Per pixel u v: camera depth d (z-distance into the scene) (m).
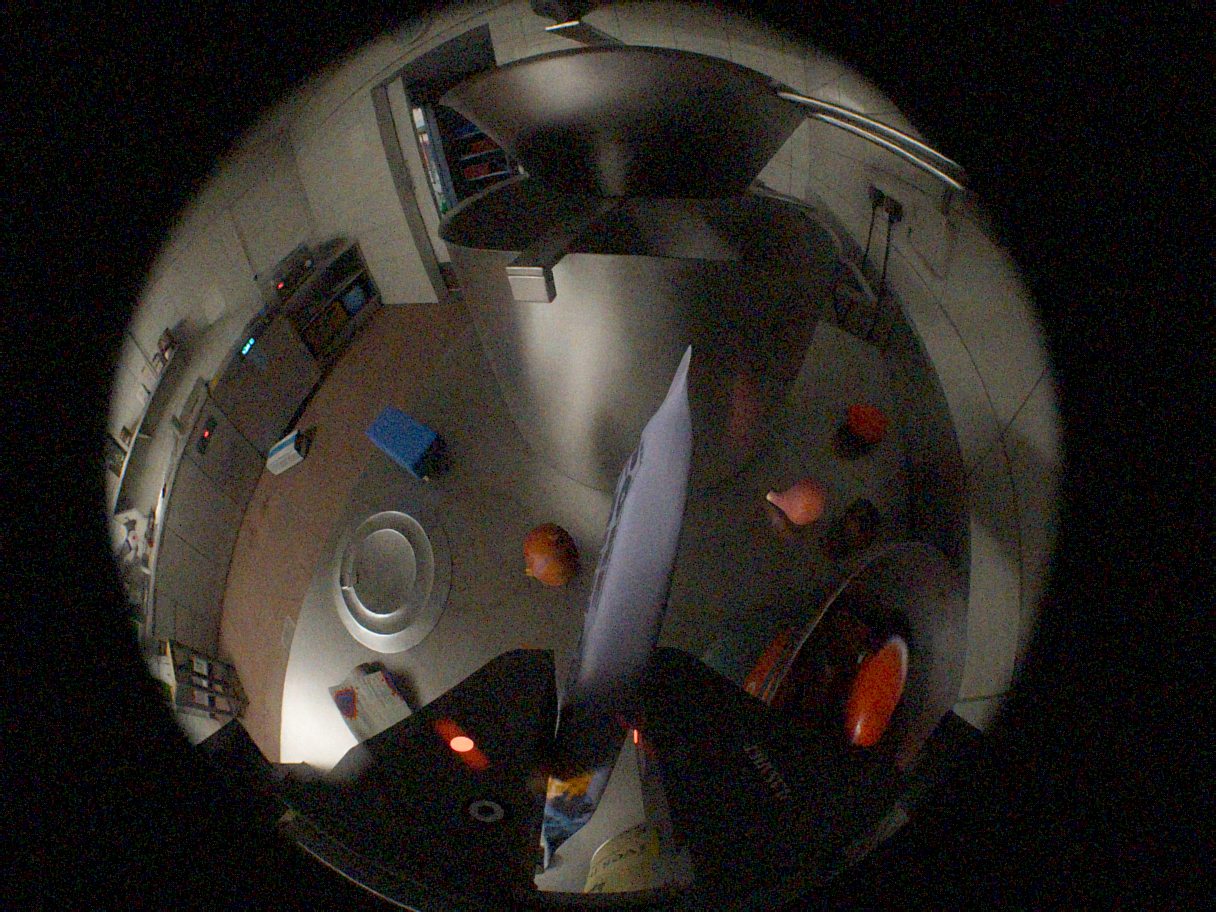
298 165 0.774
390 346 1.958
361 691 0.196
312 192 1.143
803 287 0.120
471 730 0.050
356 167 1.022
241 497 1.421
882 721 0.073
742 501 0.270
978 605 0.072
